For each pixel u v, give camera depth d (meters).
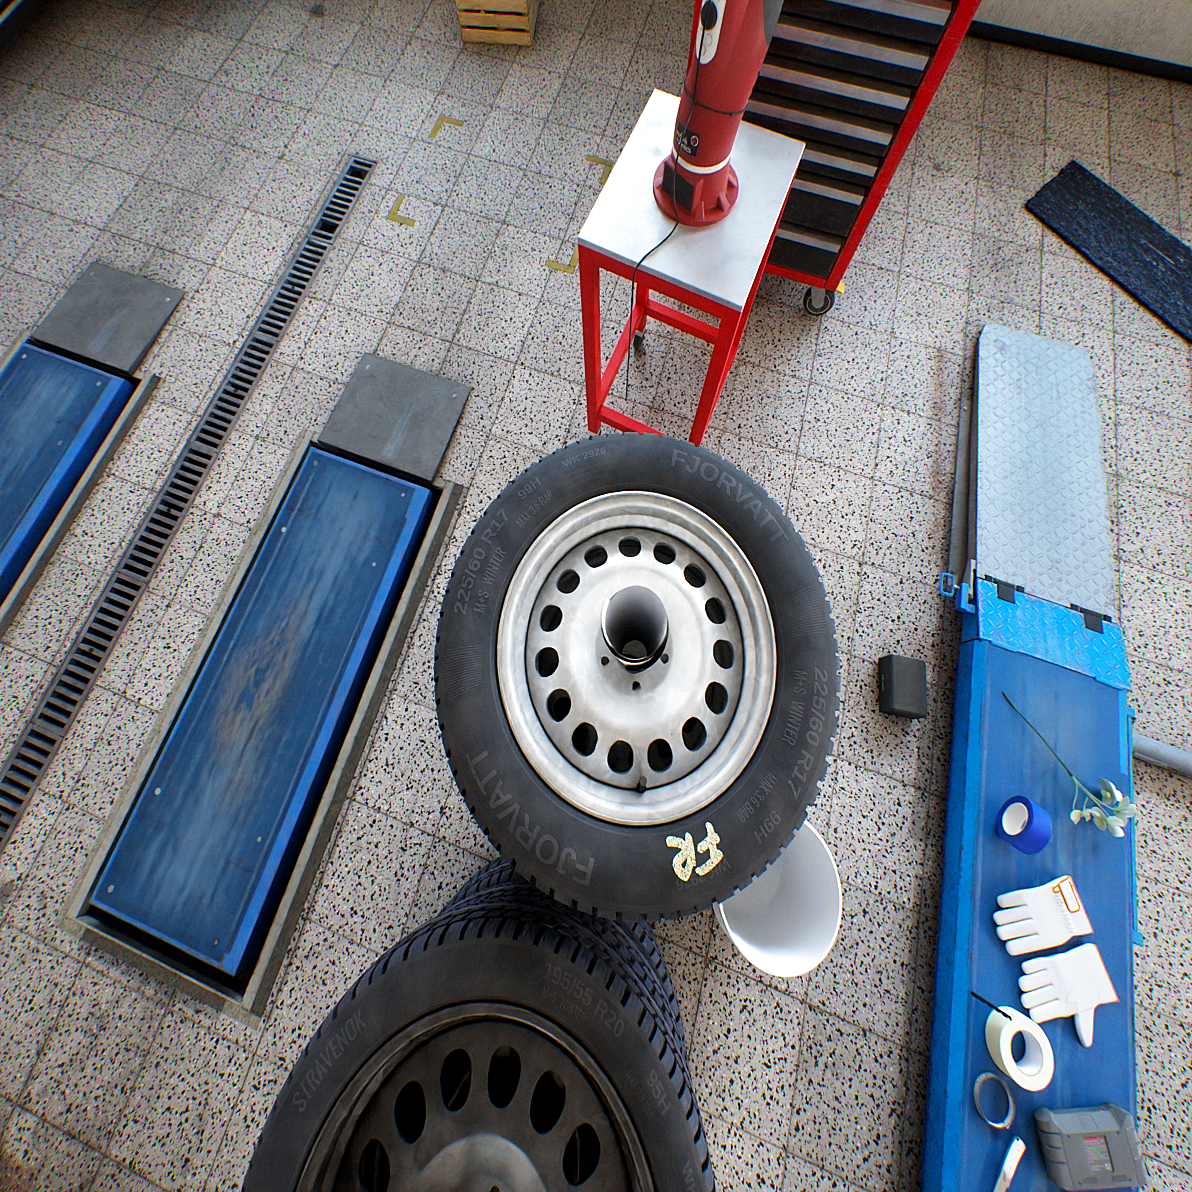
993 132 2.296
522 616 0.829
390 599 1.698
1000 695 1.455
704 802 0.704
